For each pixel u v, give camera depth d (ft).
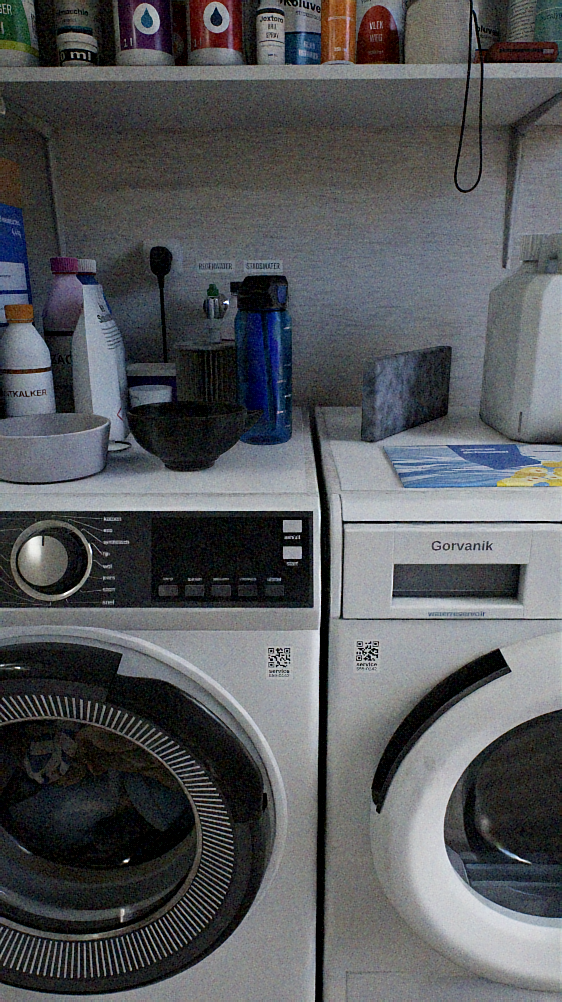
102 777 3.278
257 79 3.107
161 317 4.173
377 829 2.548
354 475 2.693
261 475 2.699
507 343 3.252
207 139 4.068
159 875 2.978
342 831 2.712
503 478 2.585
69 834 3.243
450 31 3.078
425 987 2.969
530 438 3.183
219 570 2.349
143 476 2.692
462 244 4.232
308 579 2.343
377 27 3.354
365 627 2.434
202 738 2.371
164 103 3.504
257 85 3.196
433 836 2.564
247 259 4.272
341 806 2.675
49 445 2.513
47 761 3.158
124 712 2.354
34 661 2.316
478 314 4.359
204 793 2.486
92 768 3.183
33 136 4.072
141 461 2.922
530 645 2.374
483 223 4.194
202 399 3.319
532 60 3.082
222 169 4.116
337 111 3.682
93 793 3.248
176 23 3.390
